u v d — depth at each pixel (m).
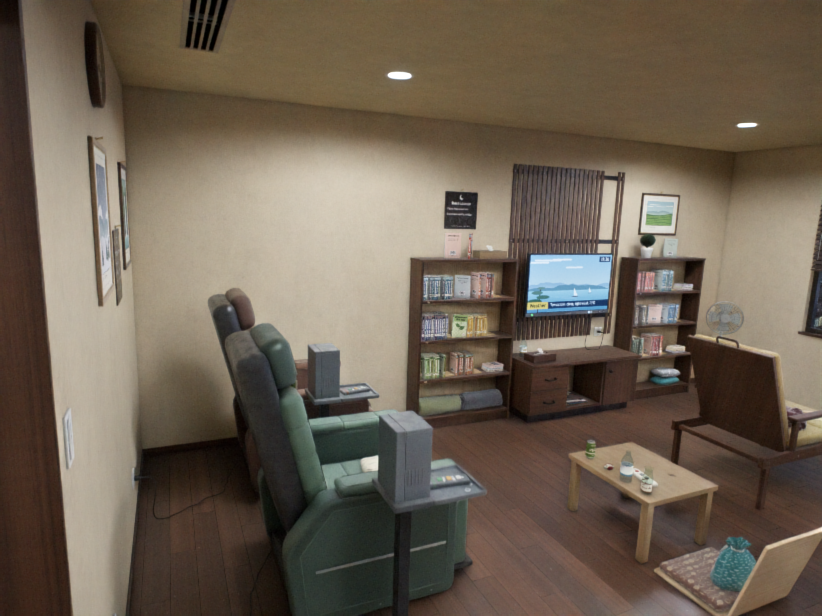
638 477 2.928
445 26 2.134
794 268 5.099
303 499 2.233
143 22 2.194
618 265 5.212
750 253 5.482
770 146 5.095
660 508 3.312
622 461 3.141
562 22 2.048
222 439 3.967
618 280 5.244
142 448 3.761
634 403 5.202
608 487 3.553
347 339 4.231
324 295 4.097
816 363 4.956
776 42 2.188
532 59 2.543
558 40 2.258
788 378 5.189
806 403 5.049
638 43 2.262
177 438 3.844
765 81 2.791
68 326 1.301
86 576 1.386
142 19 2.159
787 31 2.059
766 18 1.937
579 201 4.887
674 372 5.489
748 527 3.132
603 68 2.655
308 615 2.178
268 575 2.594
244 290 3.856
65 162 1.354
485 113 3.927
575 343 5.162
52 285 1.144
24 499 1.054
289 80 3.110
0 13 0.915
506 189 4.573
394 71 2.840
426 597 2.480
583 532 3.033
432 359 4.357
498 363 4.687
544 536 2.984
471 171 4.413
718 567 2.508
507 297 4.521
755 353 3.267
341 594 2.225
